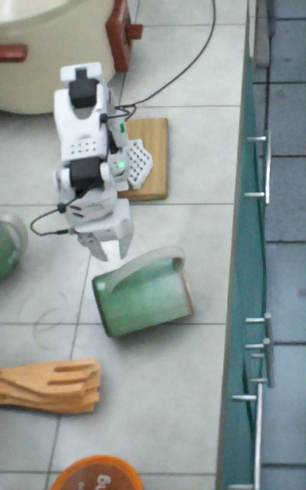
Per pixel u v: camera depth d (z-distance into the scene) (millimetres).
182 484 978
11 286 1161
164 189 1236
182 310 1070
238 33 1465
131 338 1101
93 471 899
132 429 1023
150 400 1045
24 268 1179
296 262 2180
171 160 1290
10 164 1302
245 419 1517
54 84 1283
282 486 1821
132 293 1049
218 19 1491
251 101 1618
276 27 2759
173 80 1396
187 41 1459
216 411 1032
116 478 893
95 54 1297
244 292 1423
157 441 1012
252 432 1644
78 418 1035
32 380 1030
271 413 1926
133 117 1351
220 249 1182
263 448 1876
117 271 1041
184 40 1461
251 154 1610
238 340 1302
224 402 1075
